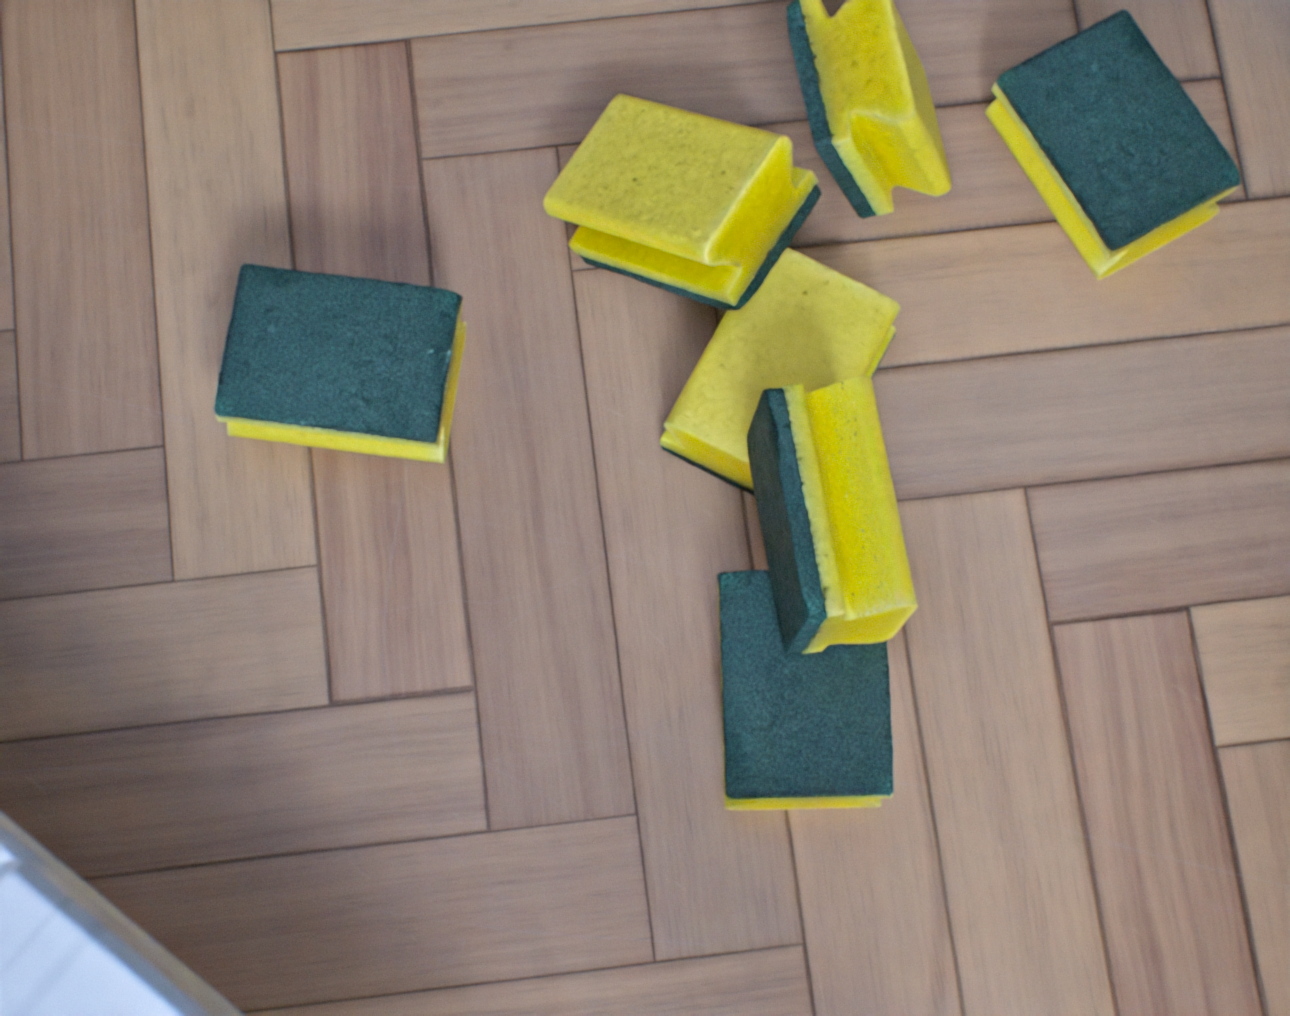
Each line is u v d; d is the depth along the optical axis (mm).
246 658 963
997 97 1006
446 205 1021
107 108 1030
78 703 956
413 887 938
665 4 1050
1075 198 986
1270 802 955
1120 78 994
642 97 1037
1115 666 970
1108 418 1000
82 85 1033
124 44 1039
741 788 907
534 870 941
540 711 959
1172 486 992
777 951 934
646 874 942
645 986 930
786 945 935
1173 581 980
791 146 945
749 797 914
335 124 1030
